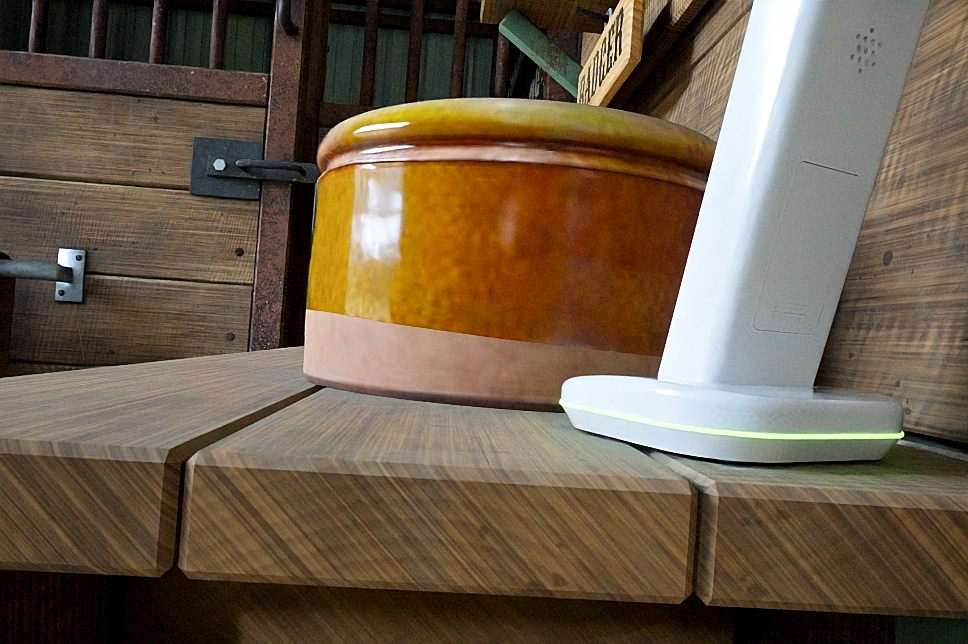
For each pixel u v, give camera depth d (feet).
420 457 0.636
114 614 1.227
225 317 3.723
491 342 1.103
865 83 0.763
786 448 0.711
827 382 1.262
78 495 0.579
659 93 2.460
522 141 1.122
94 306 3.686
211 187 3.710
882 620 0.960
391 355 1.155
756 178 0.750
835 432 0.735
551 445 0.765
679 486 0.613
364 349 1.186
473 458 0.650
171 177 3.722
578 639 1.291
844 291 1.229
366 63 4.101
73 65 3.680
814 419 0.720
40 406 0.783
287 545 0.588
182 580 1.253
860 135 0.781
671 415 0.726
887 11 0.748
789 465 0.744
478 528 0.597
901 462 0.828
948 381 0.963
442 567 0.595
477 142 1.133
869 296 1.156
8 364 3.666
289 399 1.056
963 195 0.961
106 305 3.690
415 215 1.150
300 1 3.744
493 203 1.113
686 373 0.815
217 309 3.721
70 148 3.695
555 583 0.600
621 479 0.612
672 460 0.728
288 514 0.589
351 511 0.591
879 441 0.773
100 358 3.684
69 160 3.694
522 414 1.053
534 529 0.600
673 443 0.734
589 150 1.130
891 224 1.112
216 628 1.255
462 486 0.597
